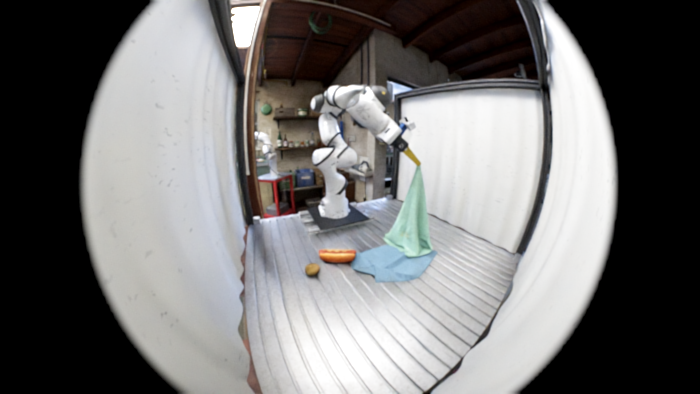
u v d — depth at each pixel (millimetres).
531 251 312
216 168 425
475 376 63
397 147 565
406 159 1233
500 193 616
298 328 331
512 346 52
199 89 249
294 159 2999
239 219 735
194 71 195
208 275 246
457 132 812
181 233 192
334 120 937
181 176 207
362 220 928
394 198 1354
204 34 168
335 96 725
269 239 757
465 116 735
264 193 2355
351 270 588
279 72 2268
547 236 175
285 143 2734
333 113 923
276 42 1530
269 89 2446
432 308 382
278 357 228
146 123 91
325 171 877
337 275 560
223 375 80
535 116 370
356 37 1642
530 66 1179
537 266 170
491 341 134
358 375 201
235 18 898
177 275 125
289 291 465
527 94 375
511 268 434
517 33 690
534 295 97
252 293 424
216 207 407
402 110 1171
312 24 1021
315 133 3060
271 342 268
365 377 194
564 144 136
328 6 932
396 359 237
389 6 1015
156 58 62
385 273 554
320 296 459
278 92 2537
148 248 82
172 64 113
